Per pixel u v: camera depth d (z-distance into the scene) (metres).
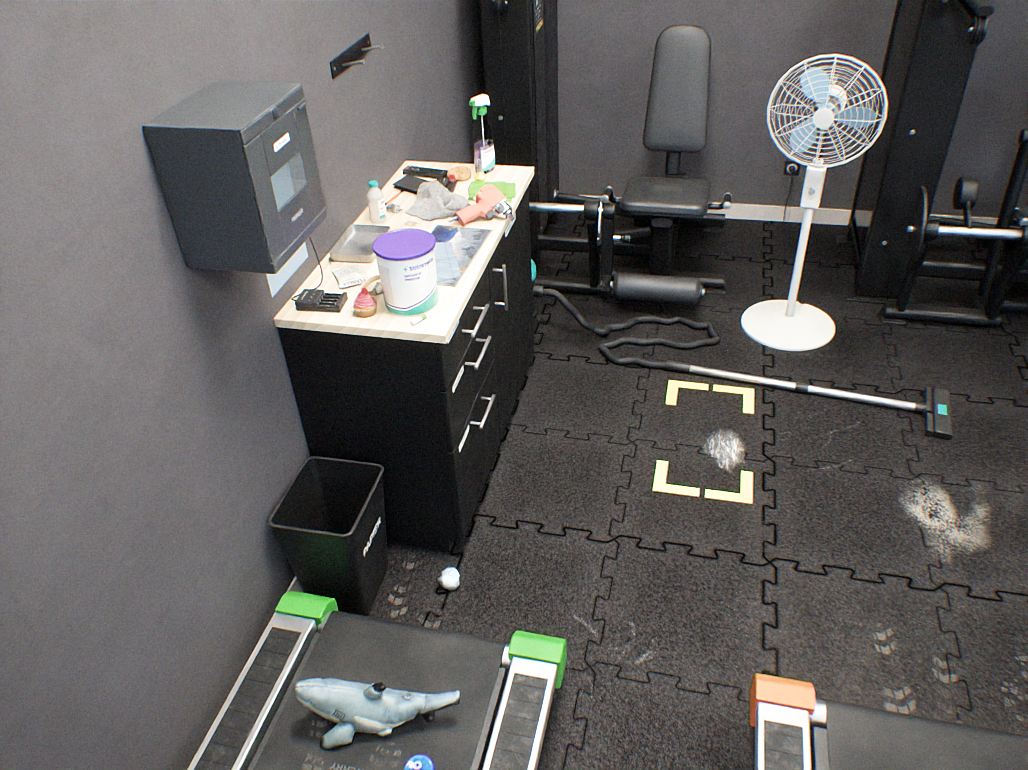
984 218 4.272
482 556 2.766
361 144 2.771
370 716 2.016
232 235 1.819
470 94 3.900
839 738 1.989
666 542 2.771
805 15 3.924
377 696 2.011
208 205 1.786
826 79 3.035
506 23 3.519
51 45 1.460
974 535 2.724
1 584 1.480
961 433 3.117
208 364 2.037
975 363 3.451
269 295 2.288
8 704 1.526
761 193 4.487
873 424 3.184
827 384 3.393
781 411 3.274
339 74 2.548
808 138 3.158
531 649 2.212
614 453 3.132
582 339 3.745
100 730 1.788
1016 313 3.724
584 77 4.347
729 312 3.855
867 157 3.973
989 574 2.597
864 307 3.828
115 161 1.647
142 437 1.820
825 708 2.056
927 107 3.317
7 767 1.541
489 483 3.040
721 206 3.881
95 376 1.657
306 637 2.291
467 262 2.508
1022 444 3.052
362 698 2.018
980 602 2.517
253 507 2.328
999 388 3.314
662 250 3.818
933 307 3.672
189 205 1.799
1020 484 2.894
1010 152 4.063
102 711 1.788
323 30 2.428
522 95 3.688
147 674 1.930
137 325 1.764
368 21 2.722
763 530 2.790
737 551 2.725
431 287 2.264
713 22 4.039
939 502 2.848
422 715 2.040
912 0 3.352
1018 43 3.782
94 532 1.703
